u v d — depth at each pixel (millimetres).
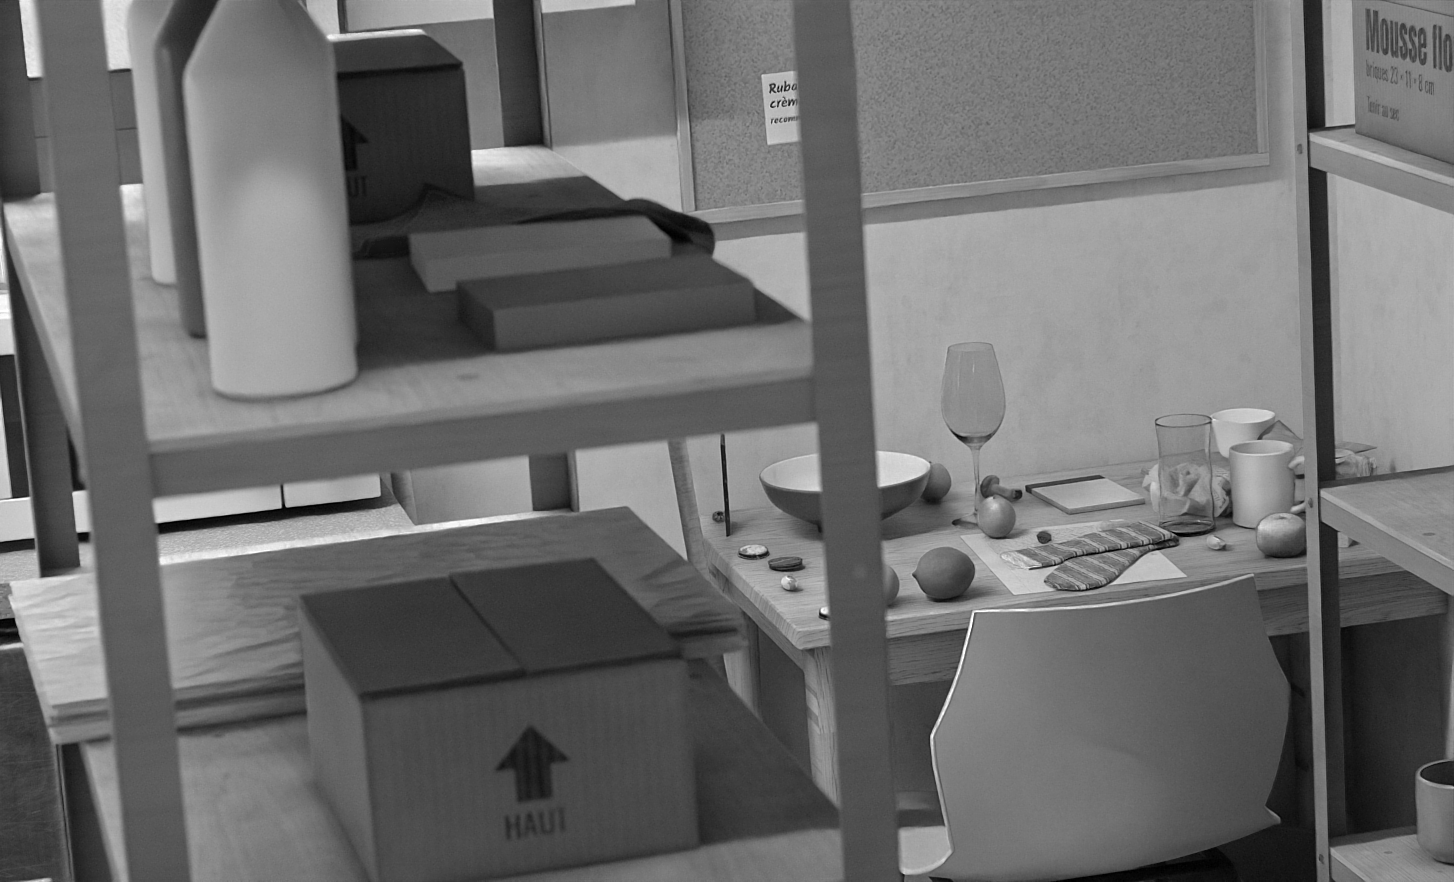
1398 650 4952
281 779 2457
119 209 2015
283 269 2111
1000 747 4121
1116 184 4906
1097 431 4971
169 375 2221
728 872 2219
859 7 4762
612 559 2845
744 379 2119
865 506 2149
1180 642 4119
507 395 2099
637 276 2300
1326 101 4951
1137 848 4211
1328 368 3950
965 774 4131
